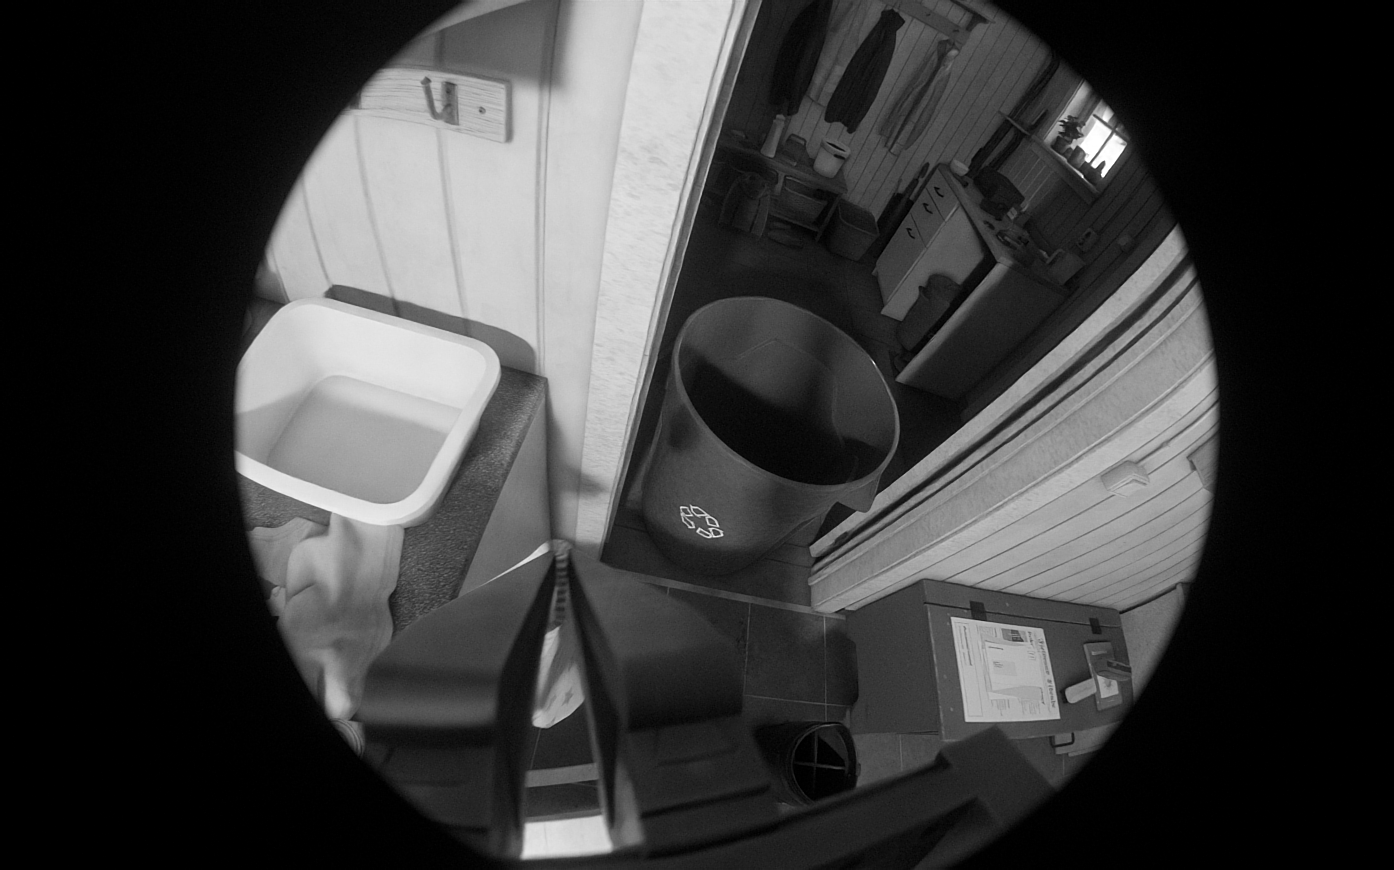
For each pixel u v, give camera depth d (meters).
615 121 0.400
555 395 0.744
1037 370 0.867
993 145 2.681
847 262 3.240
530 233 0.505
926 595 1.217
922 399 2.537
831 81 2.570
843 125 2.891
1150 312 0.638
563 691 0.292
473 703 0.053
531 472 0.791
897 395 2.479
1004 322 2.143
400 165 0.439
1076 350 0.786
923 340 2.697
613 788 0.080
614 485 0.979
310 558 0.427
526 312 0.603
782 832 0.050
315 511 0.476
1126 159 1.666
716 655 0.069
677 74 0.355
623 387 0.693
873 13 2.320
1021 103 2.479
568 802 1.023
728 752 0.060
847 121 2.767
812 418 1.453
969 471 0.986
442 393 0.607
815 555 1.674
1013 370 2.232
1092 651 1.266
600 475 0.925
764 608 1.518
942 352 2.348
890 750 1.352
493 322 0.623
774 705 1.338
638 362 0.645
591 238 0.505
